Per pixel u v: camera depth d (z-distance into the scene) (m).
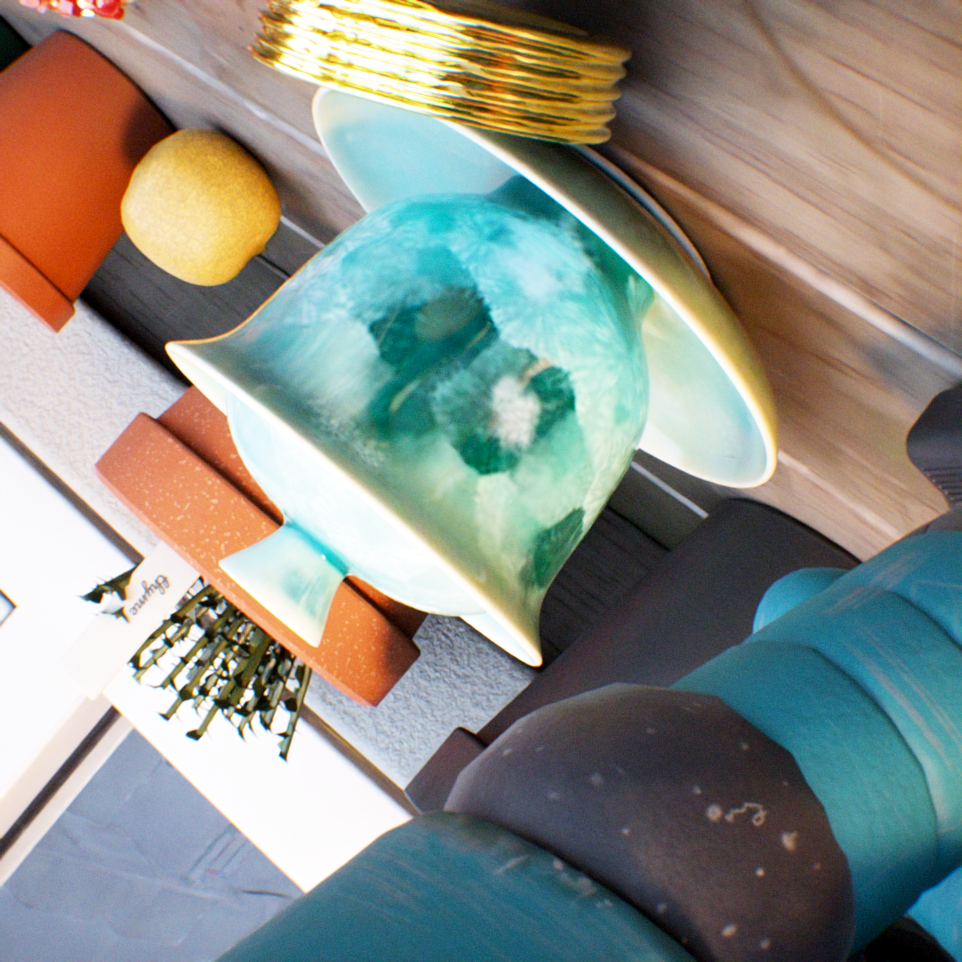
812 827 0.068
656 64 0.220
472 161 0.297
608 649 0.380
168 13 0.396
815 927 0.066
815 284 0.248
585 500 0.269
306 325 0.258
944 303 0.218
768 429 0.259
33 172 0.492
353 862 0.068
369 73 0.188
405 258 0.259
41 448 0.594
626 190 0.266
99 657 0.429
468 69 0.187
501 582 0.255
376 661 0.439
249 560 0.274
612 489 0.279
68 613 0.677
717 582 0.376
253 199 0.462
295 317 0.261
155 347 0.622
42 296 0.505
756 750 0.070
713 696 0.074
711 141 0.230
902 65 0.172
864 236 0.219
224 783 0.628
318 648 0.422
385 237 0.264
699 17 0.198
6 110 0.495
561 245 0.268
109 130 0.504
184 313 0.625
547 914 0.061
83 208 0.506
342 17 0.187
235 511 0.414
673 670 0.363
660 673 0.364
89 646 0.432
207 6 0.363
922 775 0.073
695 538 0.399
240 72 0.397
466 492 0.250
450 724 0.509
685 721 0.070
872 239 0.218
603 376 0.262
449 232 0.261
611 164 0.266
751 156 0.224
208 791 0.628
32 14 0.534
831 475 0.328
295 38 0.194
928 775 0.073
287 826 0.614
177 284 0.632
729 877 0.065
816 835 0.068
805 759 0.071
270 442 0.260
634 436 0.276
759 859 0.066
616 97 0.206
